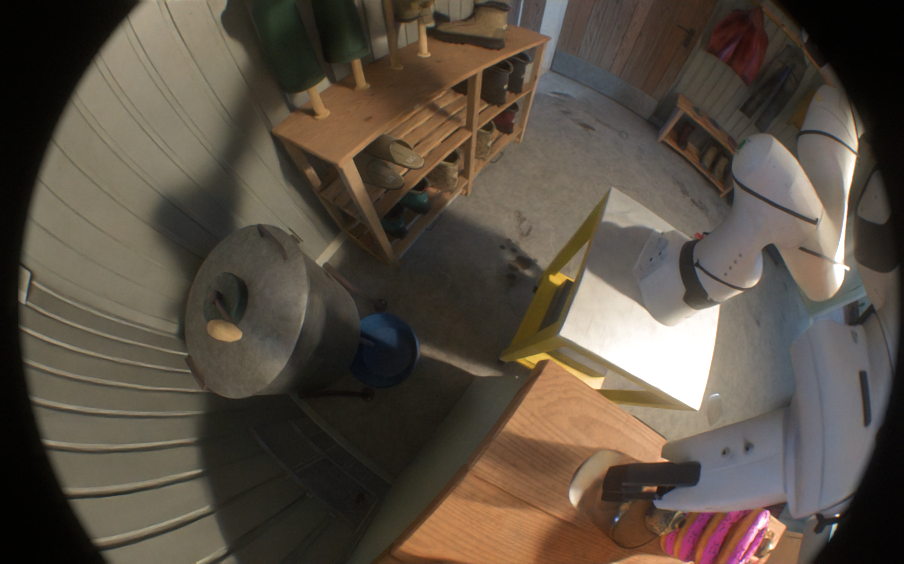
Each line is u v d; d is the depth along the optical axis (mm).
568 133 1508
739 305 1209
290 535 352
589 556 202
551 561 203
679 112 1212
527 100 1131
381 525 427
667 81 1183
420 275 1207
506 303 1179
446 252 1239
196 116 322
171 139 296
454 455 388
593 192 1368
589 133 1524
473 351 1121
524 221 1295
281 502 431
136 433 206
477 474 238
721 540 105
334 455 830
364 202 683
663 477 99
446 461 405
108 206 202
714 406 1036
